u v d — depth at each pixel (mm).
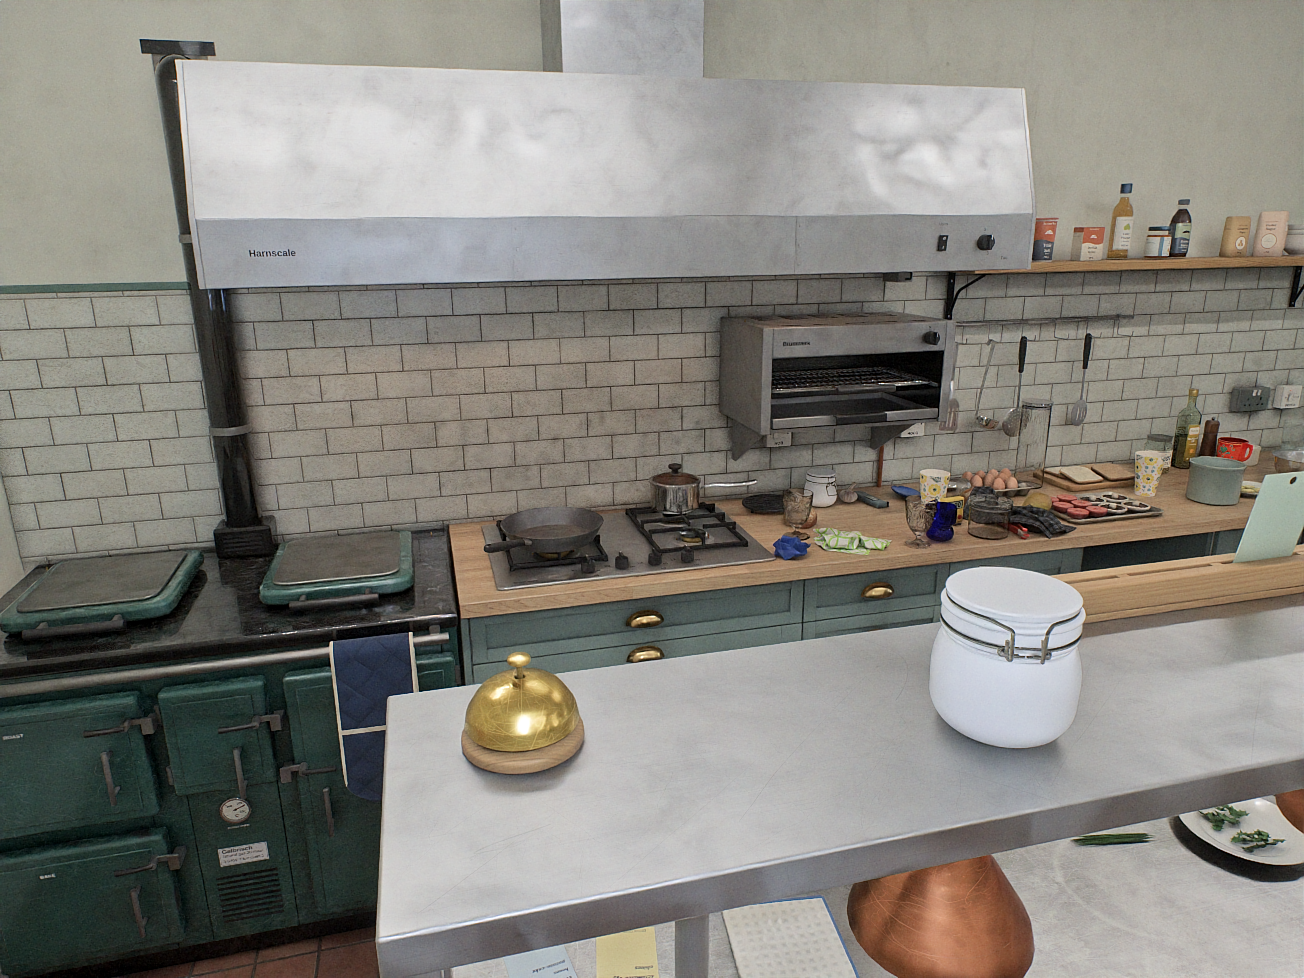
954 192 2203
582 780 603
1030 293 2993
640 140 2009
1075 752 629
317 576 2163
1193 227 3100
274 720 2012
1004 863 1225
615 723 673
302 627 2014
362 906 2222
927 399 2668
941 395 2600
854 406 2779
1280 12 2957
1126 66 2866
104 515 2431
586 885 506
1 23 2086
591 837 546
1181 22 2873
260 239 1816
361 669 1983
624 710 691
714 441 2841
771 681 733
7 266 2222
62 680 1840
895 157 2166
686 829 553
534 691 621
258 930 2217
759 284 2736
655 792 589
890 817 562
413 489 2632
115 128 2201
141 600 2049
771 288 2750
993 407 3079
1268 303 3265
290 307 2409
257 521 2462
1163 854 1239
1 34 2092
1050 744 639
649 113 2016
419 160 1887
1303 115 3092
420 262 1908
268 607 2125
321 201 1836
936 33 2674
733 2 2498
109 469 2402
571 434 2712
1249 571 870
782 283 2755
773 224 2088
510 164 1935
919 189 2179
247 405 2448
